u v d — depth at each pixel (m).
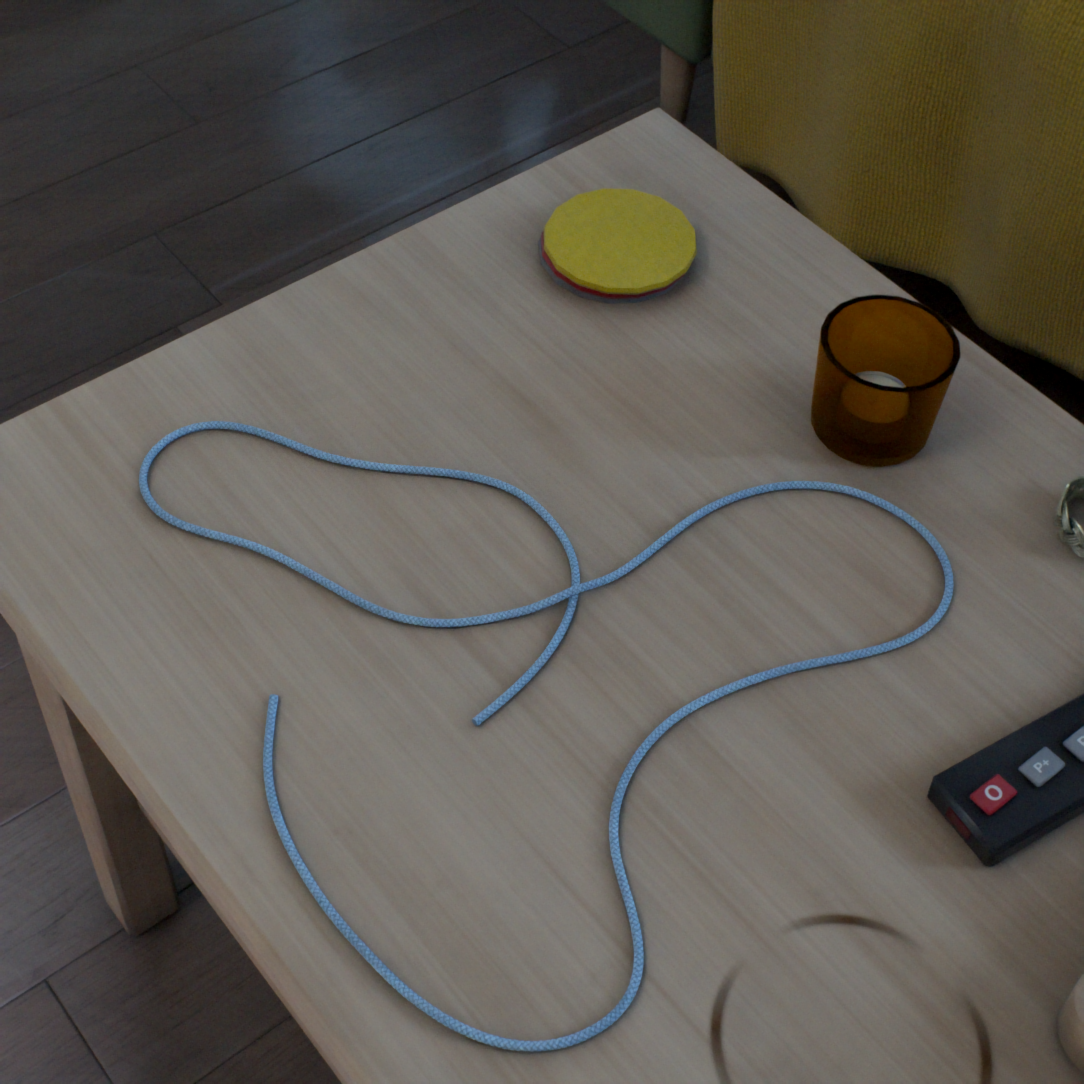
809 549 0.904
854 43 1.453
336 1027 0.724
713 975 0.746
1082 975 0.715
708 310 1.022
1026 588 0.892
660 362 0.992
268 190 1.783
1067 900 0.775
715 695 0.837
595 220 1.049
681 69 1.817
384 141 1.843
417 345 0.994
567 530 0.907
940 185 1.480
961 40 1.369
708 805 0.801
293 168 1.808
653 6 1.714
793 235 1.070
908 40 1.399
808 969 0.749
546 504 0.918
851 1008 0.738
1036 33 1.299
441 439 0.946
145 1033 1.188
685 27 1.692
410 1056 0.717
